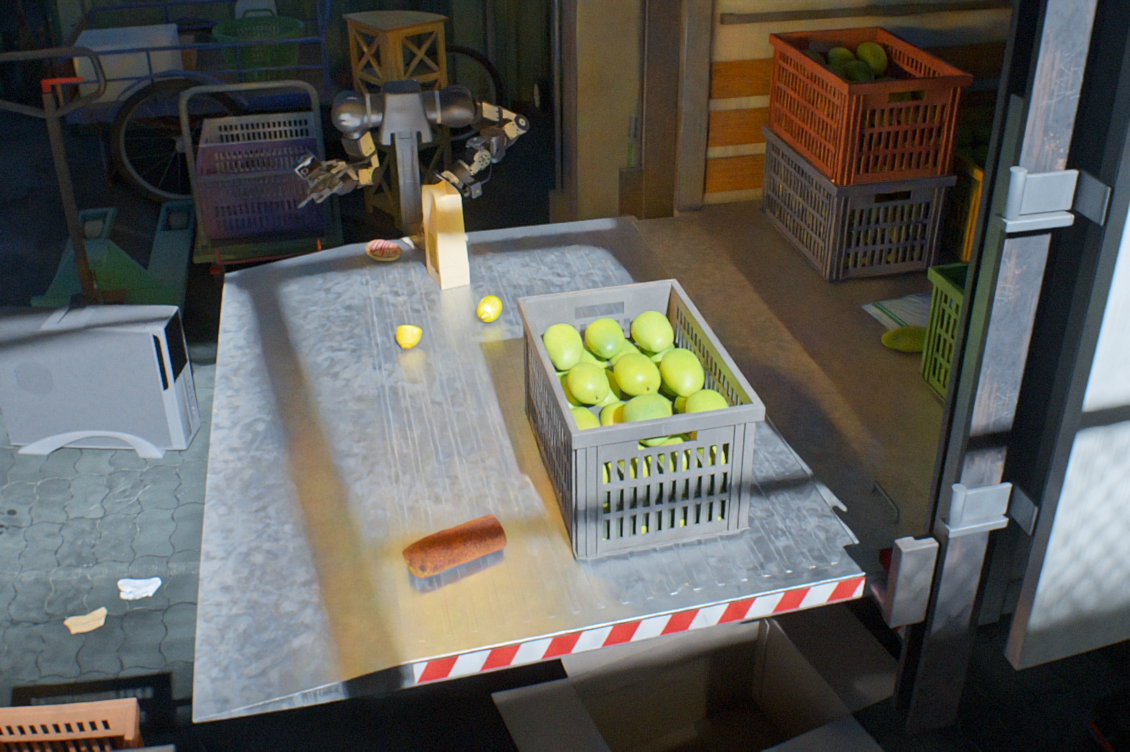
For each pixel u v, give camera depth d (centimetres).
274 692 182.2
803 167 313.8
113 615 297.9
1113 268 156.3
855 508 221.1
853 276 310.1
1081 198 160.6
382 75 493.7
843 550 210.7
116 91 529.1
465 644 188.5
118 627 293.9
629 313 244.9
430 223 301.0
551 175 588.9
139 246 505.2
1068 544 179.1
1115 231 155.1
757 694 272.8
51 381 352.0
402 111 321.0
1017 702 275.5
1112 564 184.8
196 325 441.3
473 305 295.4
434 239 308.6
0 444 366.4
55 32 605.7
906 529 215.6
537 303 237.5
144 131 642.1
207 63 588.4
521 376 263.9
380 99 321.8
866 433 244.1
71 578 310.1
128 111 517.0
